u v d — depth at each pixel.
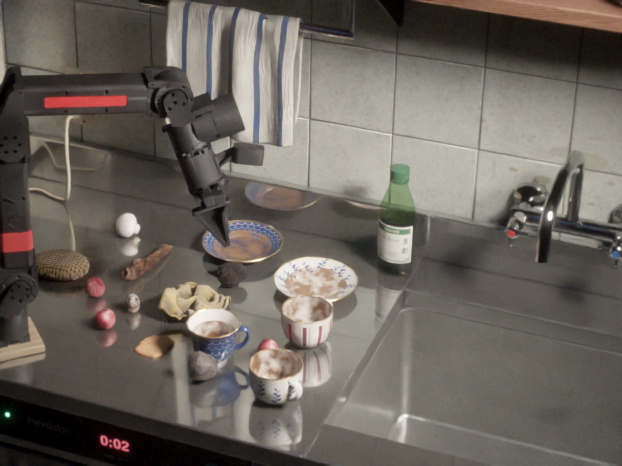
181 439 2.357
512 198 2.666
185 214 2.896
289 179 2.824
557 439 2.689
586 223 2.548
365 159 2.742
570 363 2.614
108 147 2.935
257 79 2.591
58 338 2.543
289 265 2.706
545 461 2.677
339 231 2.805
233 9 2.556
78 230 2.844
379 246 2.705
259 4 2.681
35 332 2.532
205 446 2.345
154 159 2.894
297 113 2.618
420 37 2.592
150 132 2.894
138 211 2.905
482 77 2.583
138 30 2.801
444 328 2.680
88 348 2.518
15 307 2.453
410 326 2.703
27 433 2.543
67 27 2.857
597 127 2.545
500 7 2.261
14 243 2.411
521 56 2.539
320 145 2.765
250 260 2.723
